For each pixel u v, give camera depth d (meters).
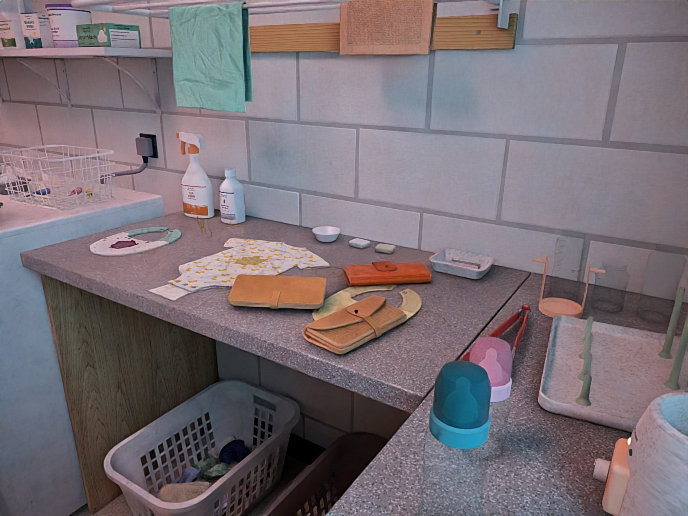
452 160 1.289
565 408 0.719
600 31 1.044
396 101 1.326
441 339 0.932
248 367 1.956
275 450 1.709
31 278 1.410
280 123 1.548
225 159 1.712
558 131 1.139
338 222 1.536
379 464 0.633
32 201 1.568
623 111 1.063
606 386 0.790
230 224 1.617
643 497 0.503
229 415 1.956
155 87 1.788
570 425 0.707
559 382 0.799
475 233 1.311
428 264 1.297
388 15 1.126
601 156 1.108
